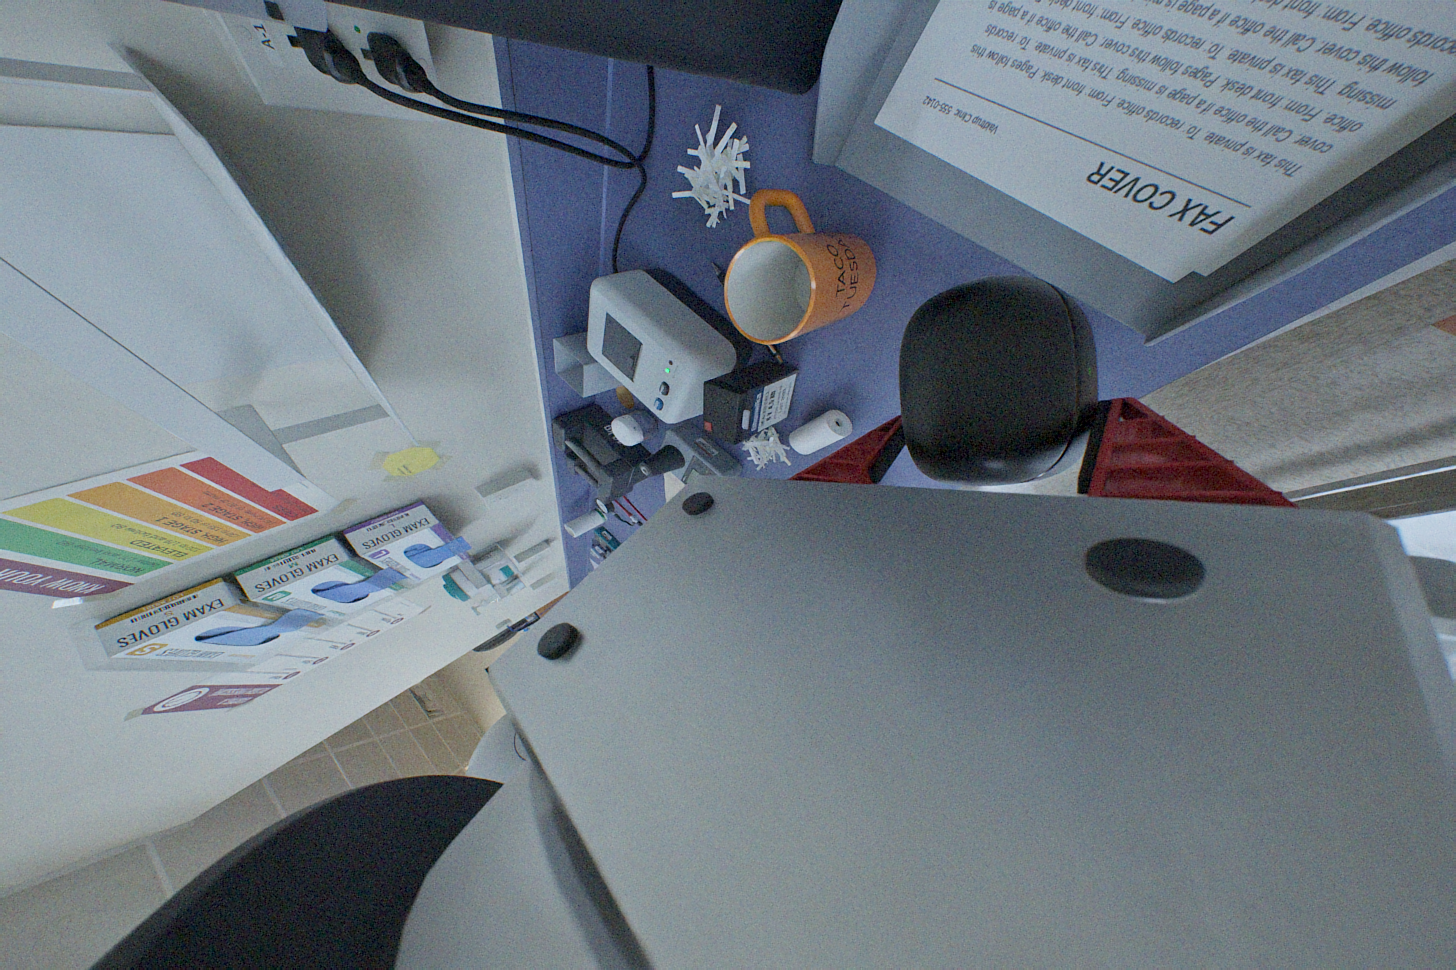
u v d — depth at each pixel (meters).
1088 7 0.173
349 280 0.374
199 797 1.267
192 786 1.156
